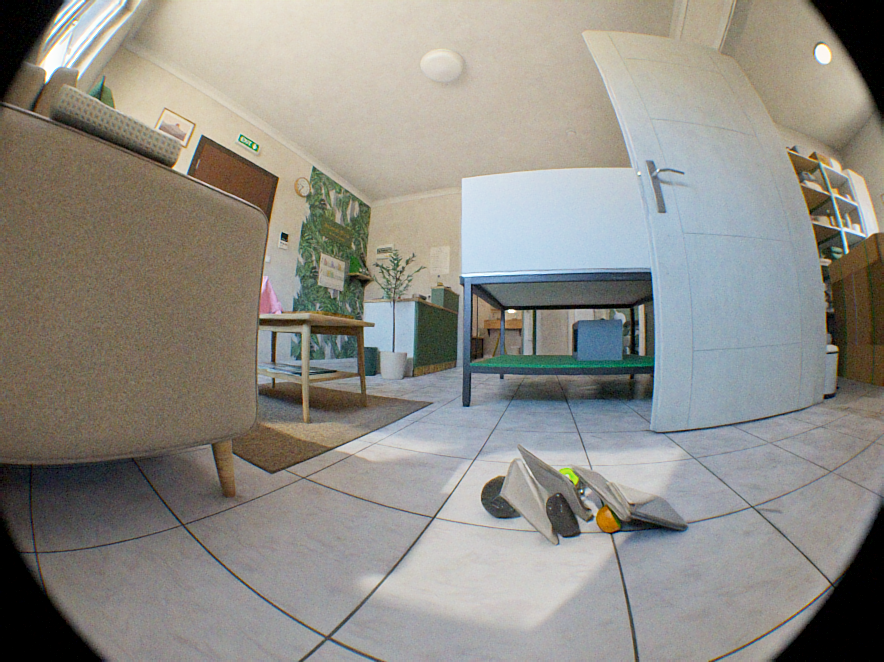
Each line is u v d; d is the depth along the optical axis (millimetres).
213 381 395
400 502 532
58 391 136
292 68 1860
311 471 632
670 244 871
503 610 233
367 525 435
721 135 772
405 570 320
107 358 221
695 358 800
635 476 557
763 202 692
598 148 2945
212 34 1178
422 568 327
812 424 383
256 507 419
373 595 259
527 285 1755
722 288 777
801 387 552
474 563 338
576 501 403
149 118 1309
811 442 302
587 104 2261
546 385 2243
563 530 369
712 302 791
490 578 301
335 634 178
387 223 4715
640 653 101
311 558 316
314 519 427
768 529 169
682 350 824
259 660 104
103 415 200
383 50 1813
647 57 906
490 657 156
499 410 1422
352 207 4363
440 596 266
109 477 281
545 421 1176
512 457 791
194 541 258
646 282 1474
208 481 454
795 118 965
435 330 3286
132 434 240
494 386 2251
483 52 1829
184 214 338
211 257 397
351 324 1289
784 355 621
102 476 268
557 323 3673
